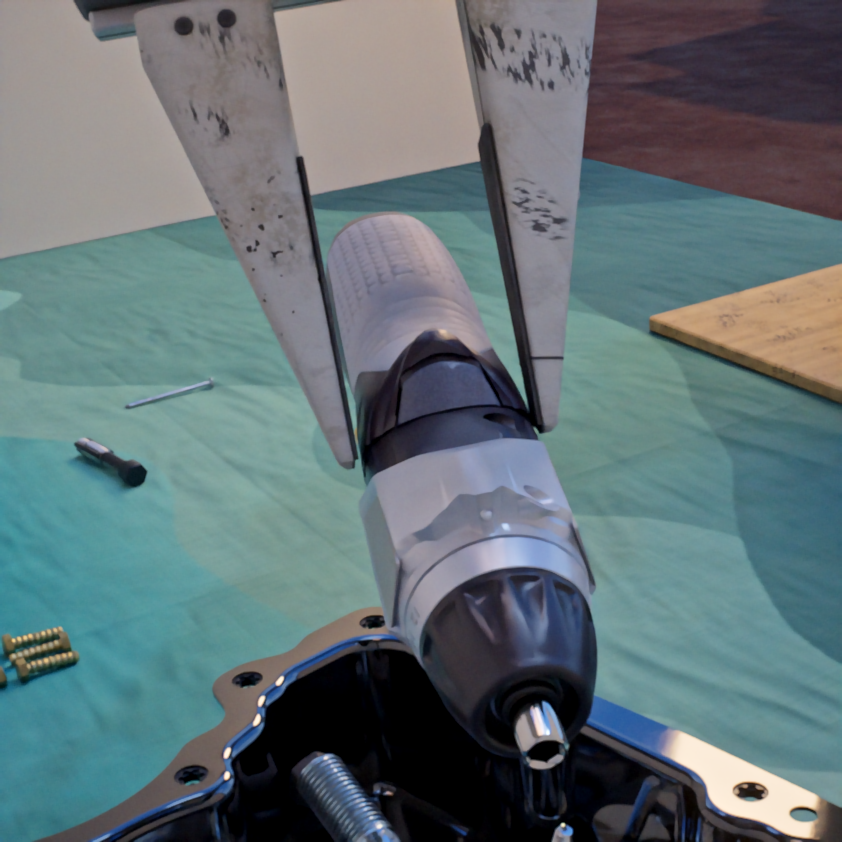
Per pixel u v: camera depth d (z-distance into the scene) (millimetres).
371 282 427
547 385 383
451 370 375
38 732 670
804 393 971
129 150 1480
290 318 379
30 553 840
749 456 886
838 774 597
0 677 704
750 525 803
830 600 724
